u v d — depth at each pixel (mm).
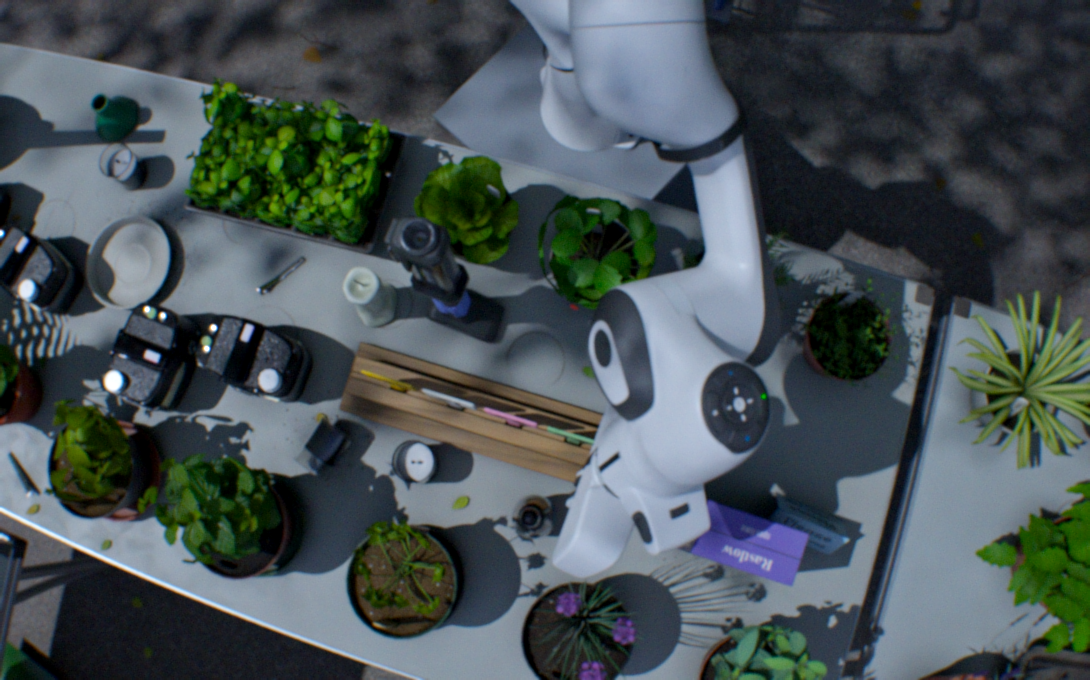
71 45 2112
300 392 1216
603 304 795
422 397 1165
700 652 1153
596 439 973
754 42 2051
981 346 1084
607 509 879
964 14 2058
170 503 1019
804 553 1171
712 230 826
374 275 1138
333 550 1189
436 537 1185
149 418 1227
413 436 1213
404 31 2079
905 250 1955
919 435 1221
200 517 1018
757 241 809
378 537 1060
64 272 1206
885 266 1950
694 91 717
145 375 1145
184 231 1273
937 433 1193
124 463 1104
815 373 1212
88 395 1235
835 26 2055
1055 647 1010
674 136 746
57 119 1315
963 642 1140
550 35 1145
